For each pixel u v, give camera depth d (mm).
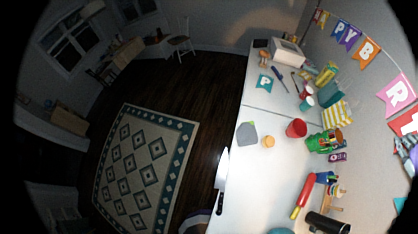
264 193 368
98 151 1113
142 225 702
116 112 1455
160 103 1483
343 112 332
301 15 848
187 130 1281
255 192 374
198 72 1744
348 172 268
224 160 436
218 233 292
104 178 922
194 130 1279
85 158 1017
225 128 1285
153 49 1763
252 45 873
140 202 854
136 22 1453
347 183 244
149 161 1103
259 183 391
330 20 381
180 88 1594
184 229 597
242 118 531
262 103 569
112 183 912
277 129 498
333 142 280
